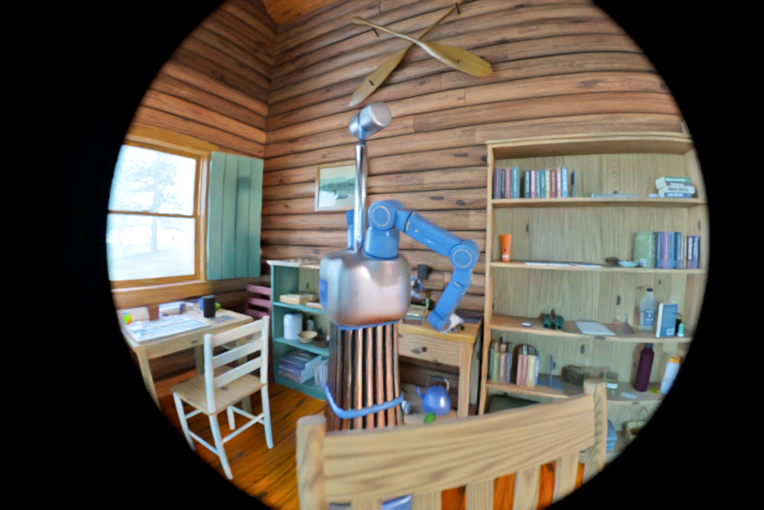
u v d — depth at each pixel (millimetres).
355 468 291
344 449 295
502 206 1613
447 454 318
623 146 1294
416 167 1987
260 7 2387
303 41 2491
